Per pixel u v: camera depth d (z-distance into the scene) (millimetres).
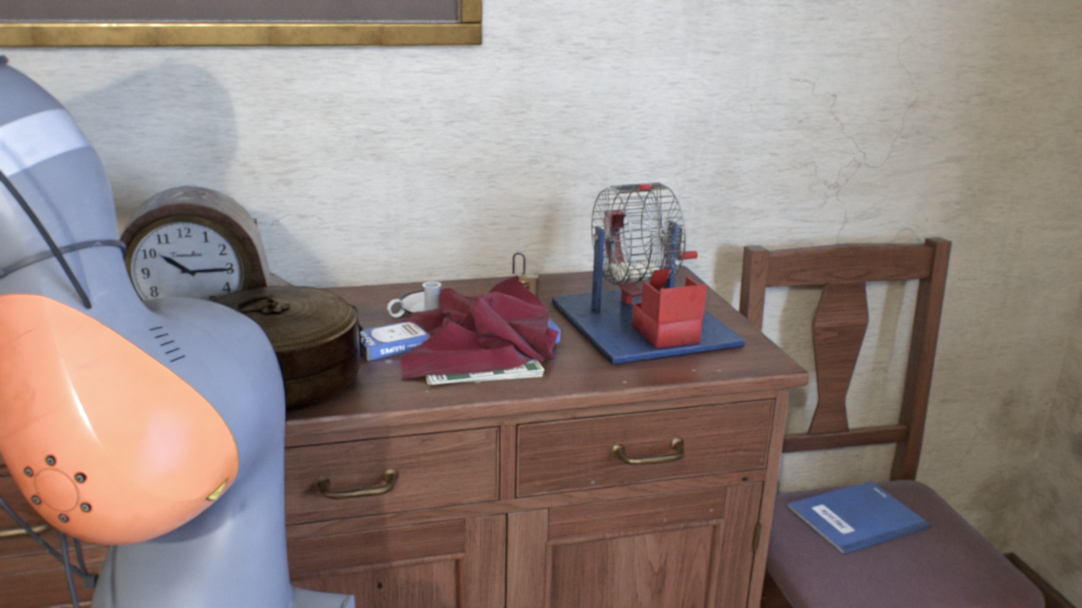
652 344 1384
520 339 1348
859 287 1804
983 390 2092
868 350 1970
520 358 1332
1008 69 1800
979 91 1802
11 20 1353
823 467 2061
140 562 798
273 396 786
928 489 1902
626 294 1528
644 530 1399
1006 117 1839
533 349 1356
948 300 1973
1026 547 2270
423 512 1292
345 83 1508
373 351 1338
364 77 1512
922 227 1888
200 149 1491
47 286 664
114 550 819
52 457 647
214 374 719
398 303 1504
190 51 1434
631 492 1367
